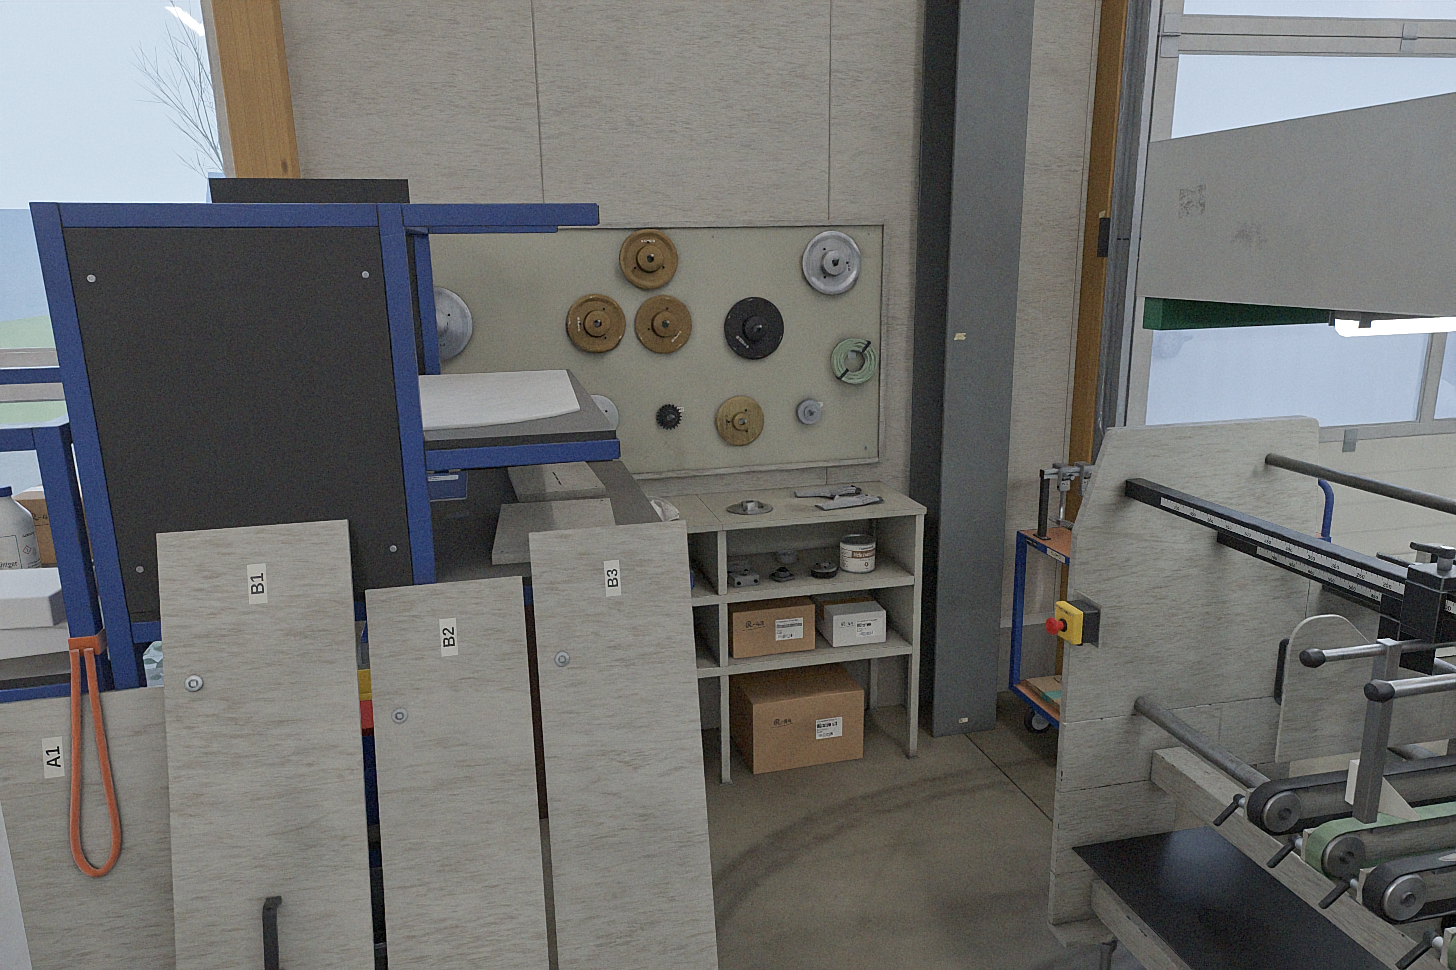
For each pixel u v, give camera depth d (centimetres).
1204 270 194.7
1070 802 241.6
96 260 166.3
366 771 203.4
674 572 200.4
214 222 169.2
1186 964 206.3
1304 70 370.2
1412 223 152.0
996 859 308.6
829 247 356.6
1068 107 370.9
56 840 178.9
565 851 194.5
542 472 276.6
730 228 347.7
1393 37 375.3
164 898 182.9
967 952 269.0
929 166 359.6
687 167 343.2
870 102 353.1
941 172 361.2
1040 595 416.0
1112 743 240.5
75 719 177.9
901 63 352.6
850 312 364.9
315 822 178.5
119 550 177.1
